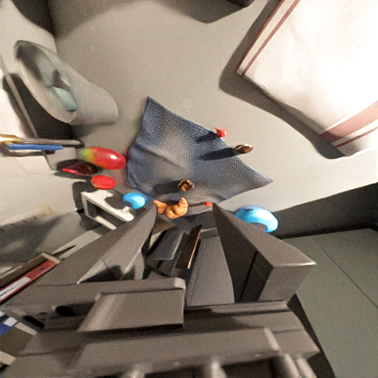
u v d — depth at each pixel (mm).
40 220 514
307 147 150
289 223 1198
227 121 163
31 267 836
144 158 262
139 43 142
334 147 141
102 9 134
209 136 181
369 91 105
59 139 266
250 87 133
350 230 958
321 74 107
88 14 141
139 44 143
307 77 111
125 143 255
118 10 130
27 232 519
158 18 124
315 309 733
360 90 106
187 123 179
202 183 250
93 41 157
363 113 113
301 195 194
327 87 111
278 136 154
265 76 119
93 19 142
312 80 111
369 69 99
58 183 415
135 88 176
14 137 206
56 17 154
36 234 582
